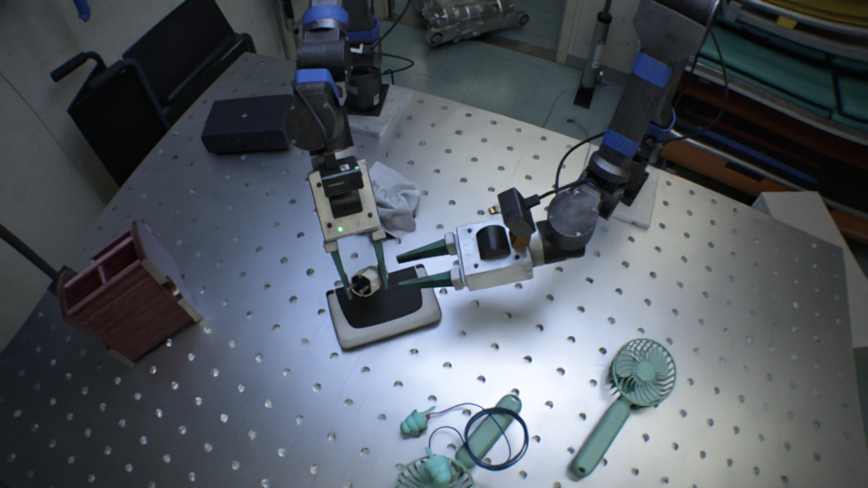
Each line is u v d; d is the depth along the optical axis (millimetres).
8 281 1116
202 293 727
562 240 538
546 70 2315
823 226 1285
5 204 1049
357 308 685
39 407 610
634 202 788
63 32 1045
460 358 667
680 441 582
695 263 736
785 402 593
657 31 455
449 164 855
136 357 655
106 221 811
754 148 1797
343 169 500
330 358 670
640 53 482
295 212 807
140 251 552
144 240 593
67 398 621
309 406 632
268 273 745
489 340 680
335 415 626
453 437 608
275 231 788
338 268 604
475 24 2298
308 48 532
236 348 678
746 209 793
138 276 560
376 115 903
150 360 664
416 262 751
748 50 1391
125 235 738
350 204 564
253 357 671
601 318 692
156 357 667
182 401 631
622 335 676
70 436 588
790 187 1493
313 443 604
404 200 751
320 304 716
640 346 631
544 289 721
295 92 493
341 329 668
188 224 800
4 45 923
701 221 780
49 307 710
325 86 495
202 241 780
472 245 601
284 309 712
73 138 1211
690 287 712
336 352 676
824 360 623
